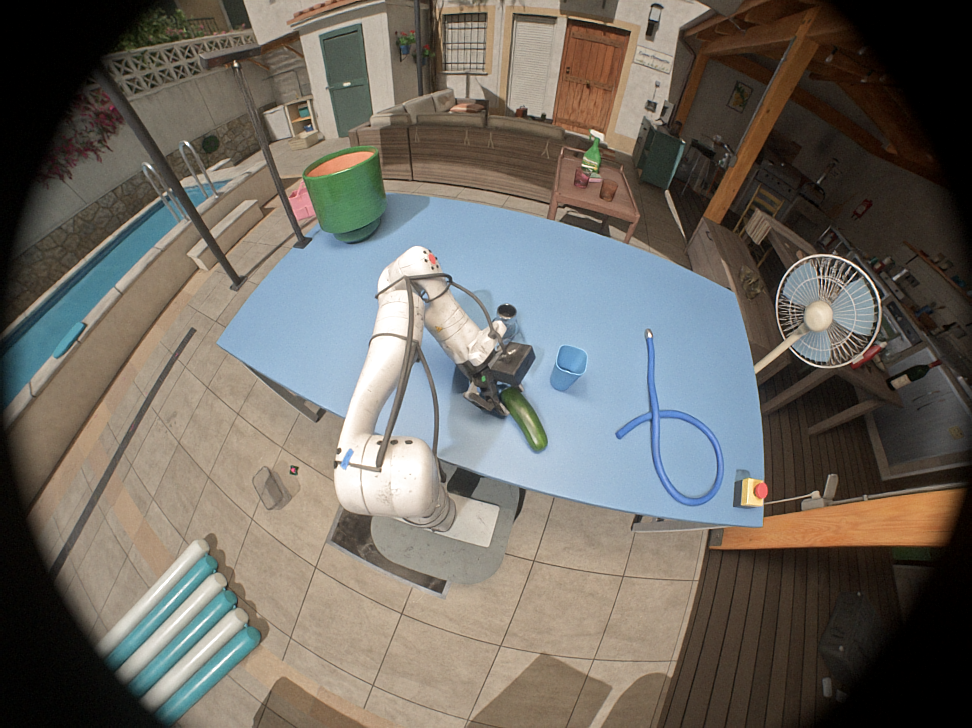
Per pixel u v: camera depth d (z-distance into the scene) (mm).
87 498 716
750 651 652
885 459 1068
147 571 652
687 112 2617
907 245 1134
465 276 817
